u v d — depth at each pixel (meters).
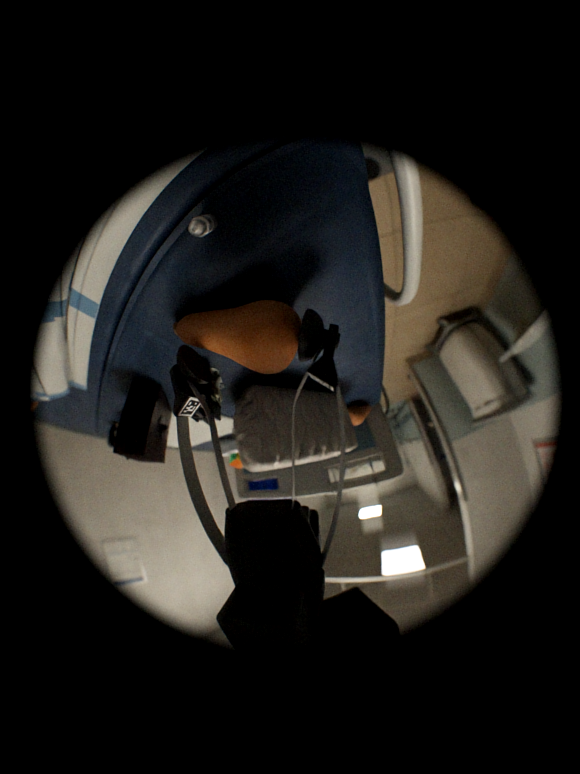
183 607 0.544
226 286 0.109
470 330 0.811
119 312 0.091
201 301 0.114
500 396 0.617
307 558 0.062
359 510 3.920
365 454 0.560
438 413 1.209
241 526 0.069
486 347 0.712
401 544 1.715
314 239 0.088
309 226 0.079
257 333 0.100
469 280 0.624
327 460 0.622
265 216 0.068
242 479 0.794
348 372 0.285
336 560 1.857
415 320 0.991
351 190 0.055
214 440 0.096
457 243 0.422
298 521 0.072
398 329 1.070
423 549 1.359
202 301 0.114
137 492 0.891
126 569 0.442
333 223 0.077
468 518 0.747
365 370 0.290
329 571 1.605
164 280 0.086
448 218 0.319
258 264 0.099
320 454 0.248
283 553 0.061
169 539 0.907
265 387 0.262
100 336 0.096
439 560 0.999
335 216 0.073
